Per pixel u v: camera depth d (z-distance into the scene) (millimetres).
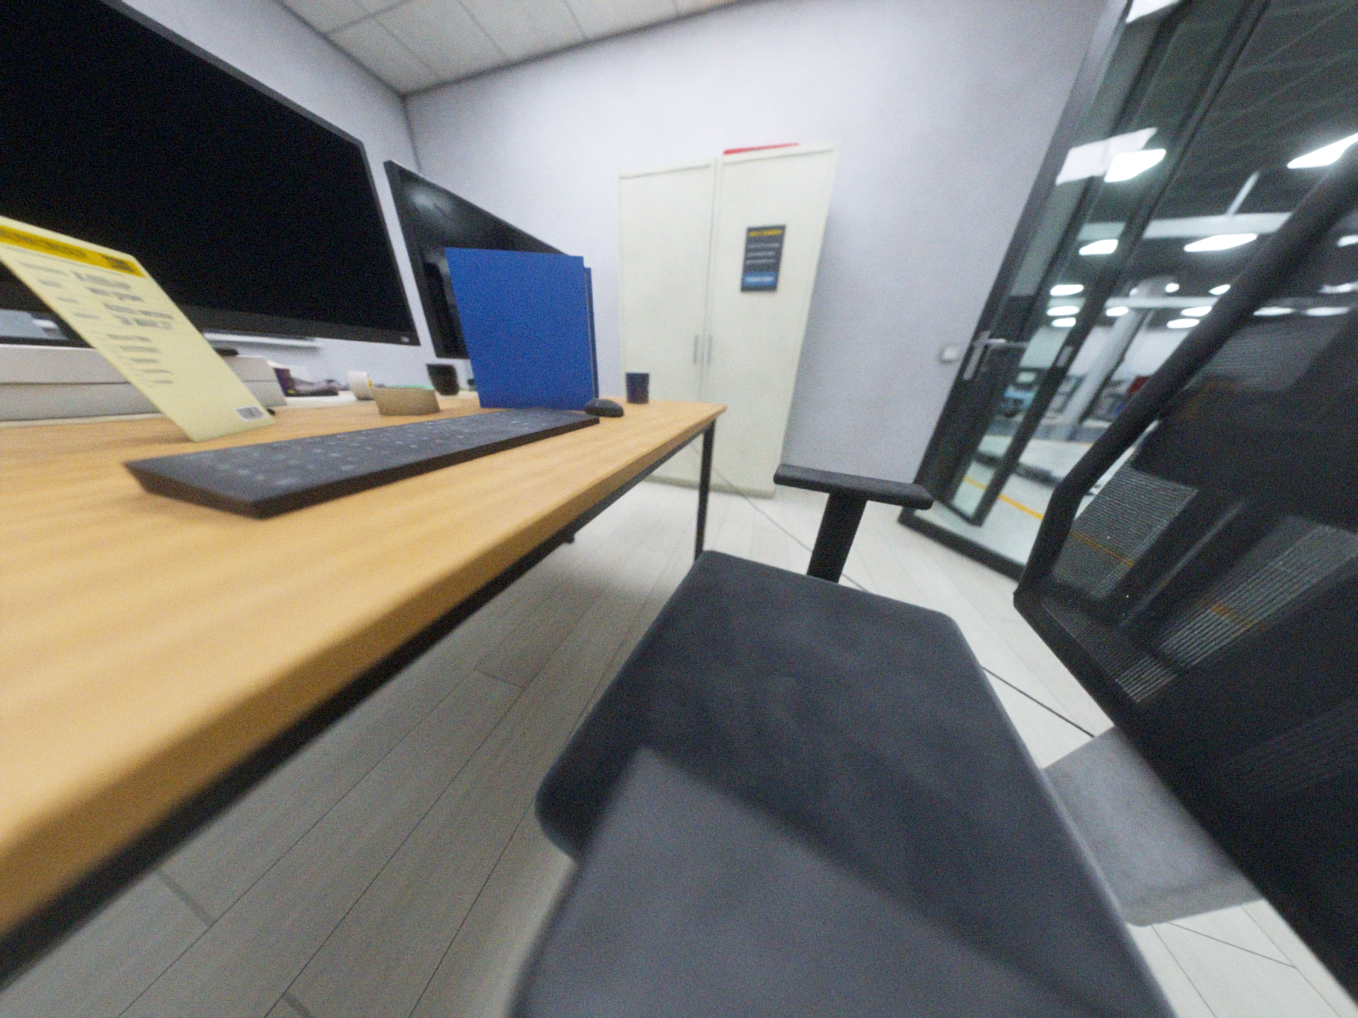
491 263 591
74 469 239
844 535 518
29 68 278
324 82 1788
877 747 289
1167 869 225
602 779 257
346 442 278
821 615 453
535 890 489
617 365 2511
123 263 327
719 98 1690
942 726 309
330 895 472
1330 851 155
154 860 97
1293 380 218
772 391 1834
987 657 964
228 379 396
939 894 204
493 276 601
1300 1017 406
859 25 1444
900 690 345
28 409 398
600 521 1740
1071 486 347
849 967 78
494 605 1088
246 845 516
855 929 83
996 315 1351
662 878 91
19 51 273
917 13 1381
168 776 76
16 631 99
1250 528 218
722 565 564
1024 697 840
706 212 1567
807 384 2161
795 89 1592
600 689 817
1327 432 197
